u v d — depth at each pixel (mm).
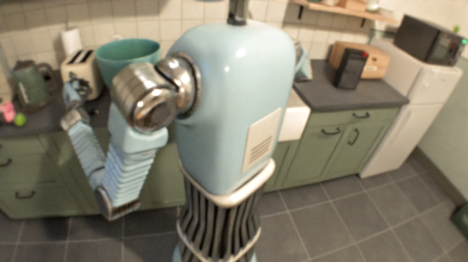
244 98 384
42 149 984
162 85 335
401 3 1530
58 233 1355
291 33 1530
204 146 453
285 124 1243
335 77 1367
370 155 1777
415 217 1682
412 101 1406
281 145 1387
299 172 1656
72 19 1125
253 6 1351
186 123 420
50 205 1271
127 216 1547
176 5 1244
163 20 1282
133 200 531
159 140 401
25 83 867
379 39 1602
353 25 1582
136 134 361
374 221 1655
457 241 1476
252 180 603
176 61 365
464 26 1566
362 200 1814
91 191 1272
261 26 413
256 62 367
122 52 1102
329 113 1306
